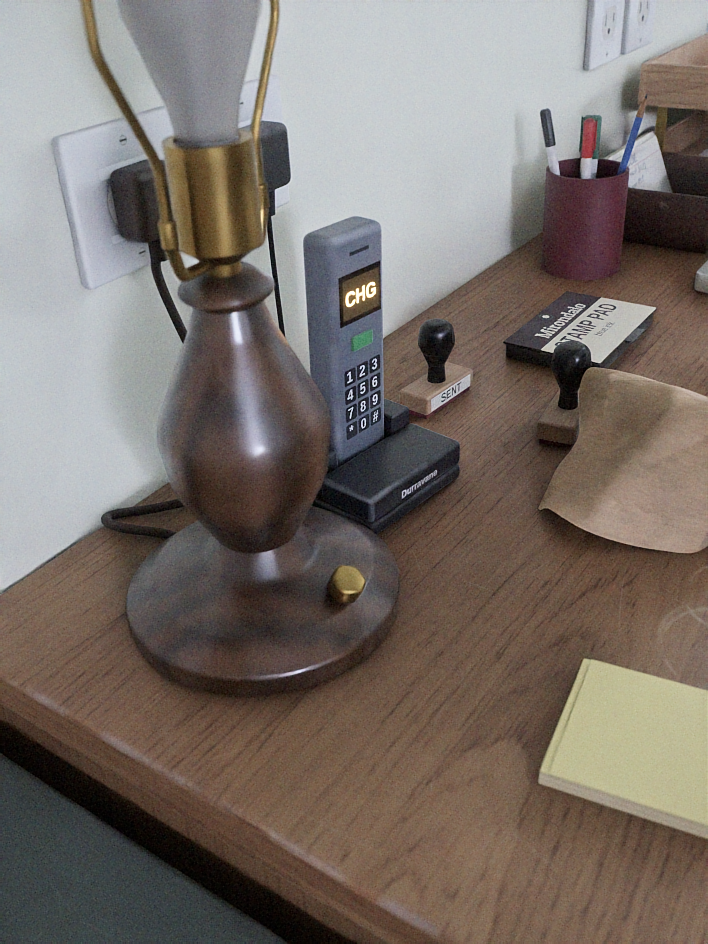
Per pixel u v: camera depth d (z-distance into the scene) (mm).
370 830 402
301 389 449
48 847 451
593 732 430
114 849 448
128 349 587
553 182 883
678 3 1201
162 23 353
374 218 770
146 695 476
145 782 450
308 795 419
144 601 503
